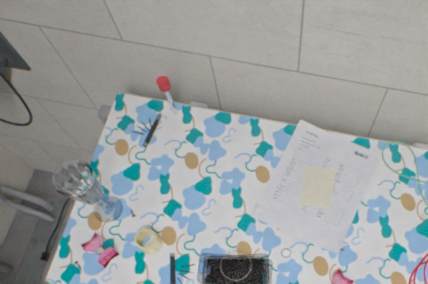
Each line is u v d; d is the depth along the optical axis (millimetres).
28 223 1686
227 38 789
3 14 853
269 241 782
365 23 691
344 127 996
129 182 814
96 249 759
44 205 1631
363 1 652
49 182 1742
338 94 882
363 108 911
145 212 796
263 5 698
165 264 766
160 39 830
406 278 765
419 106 866
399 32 695
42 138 1429
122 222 789
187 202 803
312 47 767
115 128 850
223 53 832
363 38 723
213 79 920
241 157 835
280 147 843
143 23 796
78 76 1017
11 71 1057
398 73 787
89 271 759
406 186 821
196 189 812
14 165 1635
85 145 1412
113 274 758
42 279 1619
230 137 848
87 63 958
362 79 823
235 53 825
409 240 787
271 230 789
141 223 789
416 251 781
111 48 888
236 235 785
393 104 877
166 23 784
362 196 812
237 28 760
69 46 911
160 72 934
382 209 805
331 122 987
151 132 836
